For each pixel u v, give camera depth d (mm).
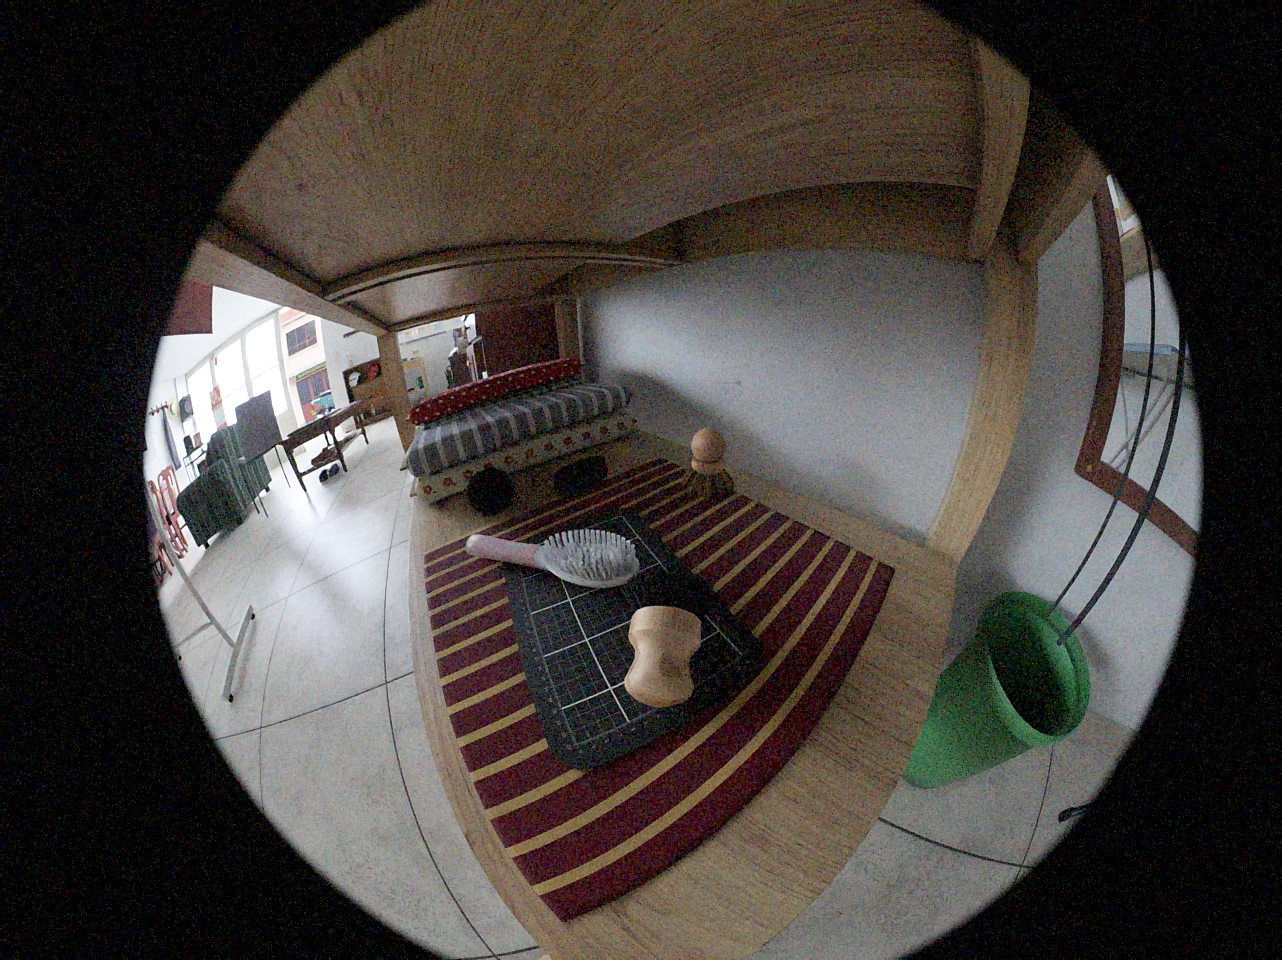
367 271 162
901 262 253
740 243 368
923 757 183
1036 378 162
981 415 196
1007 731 86
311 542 640
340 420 1304
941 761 152
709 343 563
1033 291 99
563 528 354
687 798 109
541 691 171
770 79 51
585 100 68
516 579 274
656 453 559
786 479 536
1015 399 158
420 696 142
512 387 633
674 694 147
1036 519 194
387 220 106
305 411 6432
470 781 97
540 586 268
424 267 216
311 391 6459
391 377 539
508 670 185
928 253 194
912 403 320
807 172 141
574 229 279
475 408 594
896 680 157
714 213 371
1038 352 149
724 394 582
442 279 324
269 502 886
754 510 383
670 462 520
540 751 131
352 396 2570
